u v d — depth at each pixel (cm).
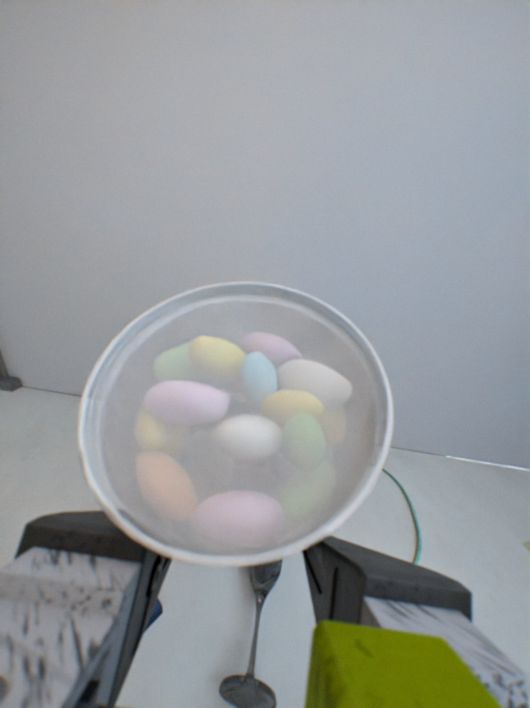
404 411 56.0
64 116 41.0
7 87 40.2
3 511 36.6
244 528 6.4
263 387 8.1
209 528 6.5
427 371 51.8
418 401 54.7
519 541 42.2
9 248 50.4
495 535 42.7
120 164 42.8
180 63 37.0
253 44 35.5
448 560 38.0
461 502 48.0
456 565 37.5
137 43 36.7
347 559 6.6
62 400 60.9
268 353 9.8
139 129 40.7
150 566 6.0
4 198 46.8
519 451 57.1
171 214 45.1
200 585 31.6
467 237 42.0
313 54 35.3
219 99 38.2
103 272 50.4
